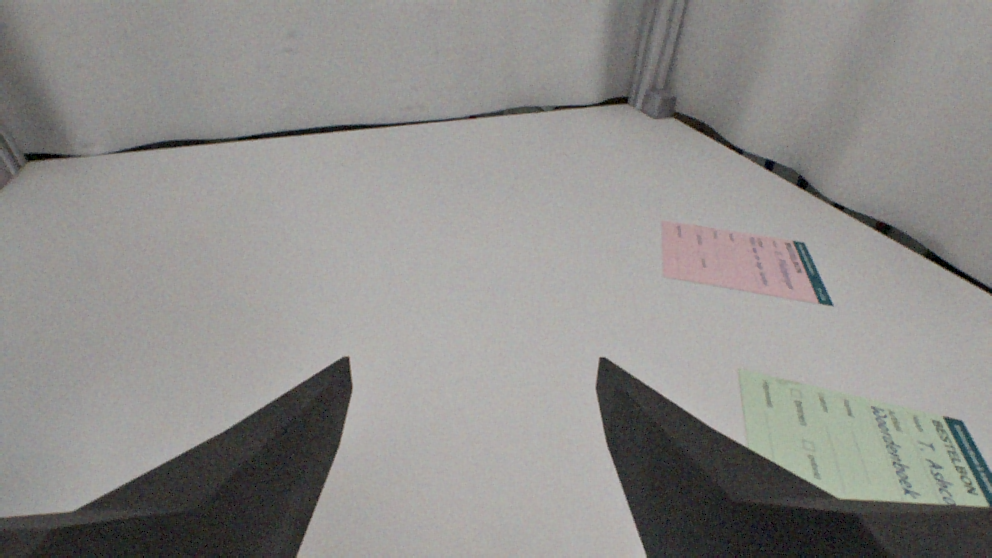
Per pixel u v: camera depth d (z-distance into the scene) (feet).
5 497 0.854
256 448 0.263
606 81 2.685
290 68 2.067
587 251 1.545
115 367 1.092
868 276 1.507
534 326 1.260
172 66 1.898
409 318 1.262
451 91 2.337
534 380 1.117
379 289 1.350
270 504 0.277
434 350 1.177
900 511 0.170
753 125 2.196
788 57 1.986
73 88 1.784
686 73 2.538
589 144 2.241
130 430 0.969
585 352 1.195
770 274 1.487
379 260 1.456
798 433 1.032
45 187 1.707
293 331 1.206
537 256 1.511
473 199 1.779
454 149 2.126
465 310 1.297
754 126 2.194
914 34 1.544
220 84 1.984
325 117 2.244
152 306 1.254
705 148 2.266
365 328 1.226
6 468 0.895
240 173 1.857
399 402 1.052
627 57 2.693
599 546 0.834
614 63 2.664
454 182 1.879
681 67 2.545
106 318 1.212
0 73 1.727
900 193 1.714
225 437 0.273
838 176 1.861
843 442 1.020
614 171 2.023
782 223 1.743
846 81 1.818
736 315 1.331
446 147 2.140
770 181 2.015
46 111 1.804
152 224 1.554
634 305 1.345
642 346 1.220
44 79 1.735
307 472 0.320
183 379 1.074
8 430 0.956
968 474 0.973
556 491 0.908
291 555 0.306
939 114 1.558
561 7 2.343
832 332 1.294
